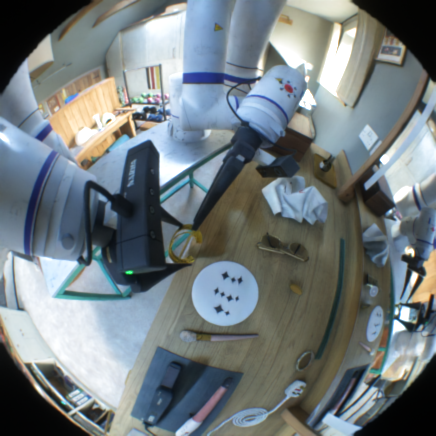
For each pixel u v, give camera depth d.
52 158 0.058
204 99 0.260
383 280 0.179
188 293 0.304
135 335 0.747
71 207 0.075
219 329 0.274
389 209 0.219
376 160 0.285
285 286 0.332
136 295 0.892
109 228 0.127
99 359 0.544
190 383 0.194
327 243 0.399
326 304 0.311
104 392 0.340
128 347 0.684
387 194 0.232
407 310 0.076
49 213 0.057
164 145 0.565
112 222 0.119
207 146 0.582
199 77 0.217
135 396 0.138
